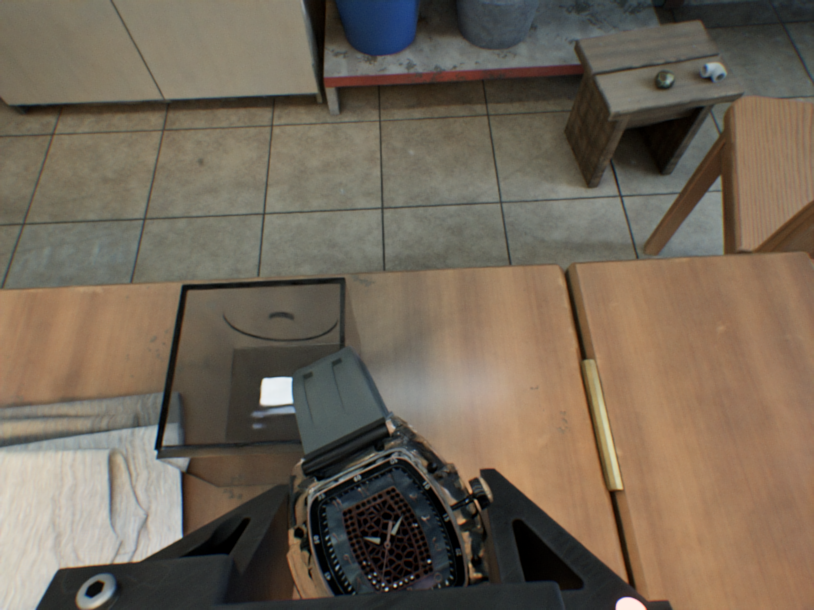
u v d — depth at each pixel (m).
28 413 0.293
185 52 1.495
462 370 0.308
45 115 1.691
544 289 0.330
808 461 0.281
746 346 0.310
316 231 1.470
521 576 0.114
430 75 1.543
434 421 0.295
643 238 1.433
